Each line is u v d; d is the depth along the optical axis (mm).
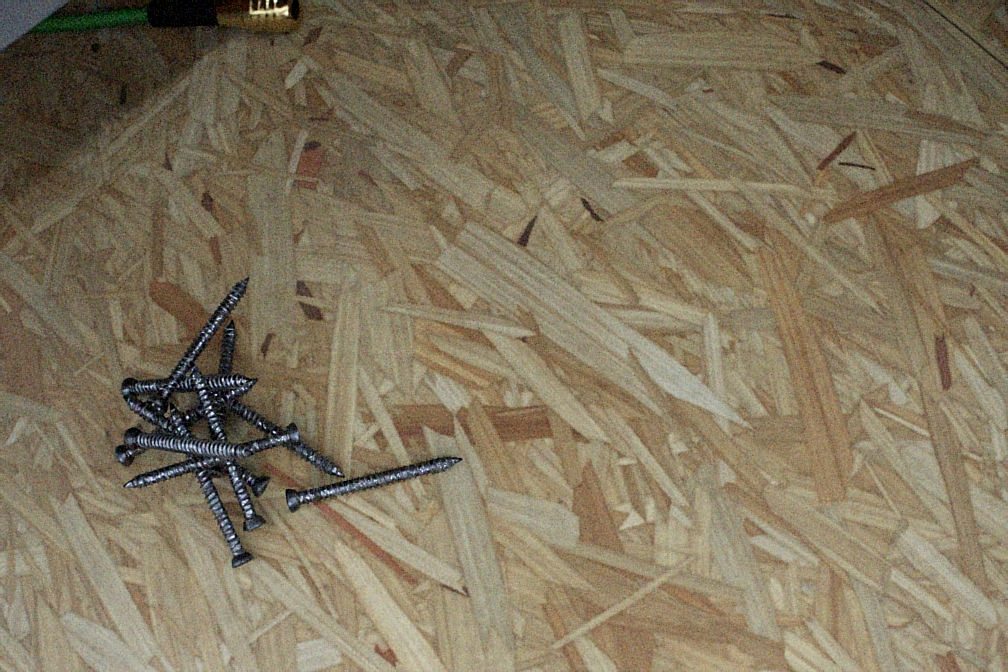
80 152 502
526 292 449
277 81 501
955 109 459
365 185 475
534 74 486
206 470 418
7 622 428
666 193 458
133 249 479
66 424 454
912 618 390
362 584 417
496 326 446
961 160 450
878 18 480
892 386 420
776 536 406
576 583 409
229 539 417
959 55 469
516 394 435
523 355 440
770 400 423
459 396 438
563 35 492
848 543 402
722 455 418
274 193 479
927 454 410
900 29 477
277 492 433
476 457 429
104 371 460
